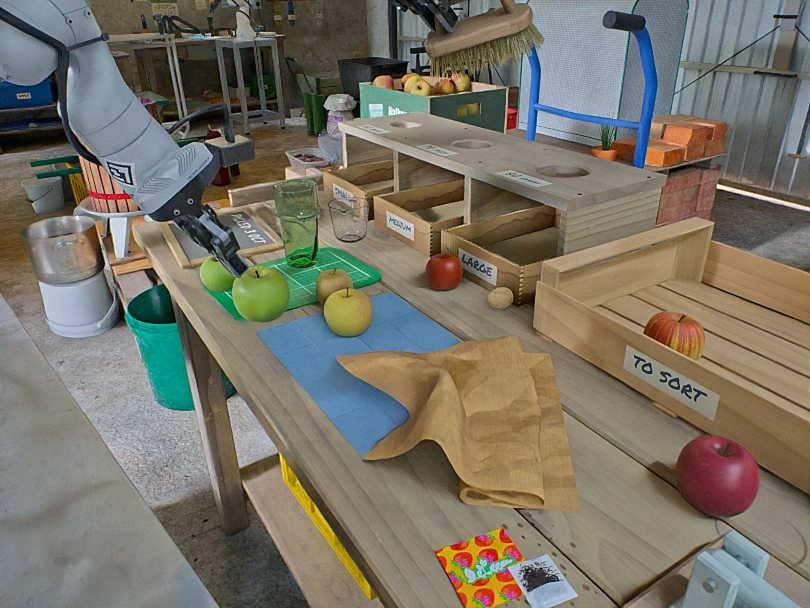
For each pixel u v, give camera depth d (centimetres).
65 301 235.9
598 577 46.6
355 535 50.6
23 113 565.4
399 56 673.5
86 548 46.5
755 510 52.1
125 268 230.0
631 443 60.0
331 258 101.9
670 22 246.8
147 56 556.0
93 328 241.2
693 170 251.1
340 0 682.4
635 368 65.7
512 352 70.6
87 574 44.4
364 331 79.0
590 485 55.1
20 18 51.2
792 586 43.2
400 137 115.0
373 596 117.2
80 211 238.0
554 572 46.8
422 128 121.9
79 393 208.0
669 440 60.3
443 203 121.9
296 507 140.3
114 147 60.6
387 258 102.2
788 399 64.9
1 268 304.9
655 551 48.6
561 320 73.9
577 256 76.0
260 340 79.1
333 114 537.0
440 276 88.6
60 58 54.5
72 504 50.5
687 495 51.4
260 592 137.8
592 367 72.0
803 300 78.0
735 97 382.1
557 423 62.7
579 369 71.7
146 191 60.3
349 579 122.9
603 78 253.7
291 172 257.9
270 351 76.6
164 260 103.4
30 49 51.8
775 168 371.2
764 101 368.2
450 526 51.2
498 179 90.4
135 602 42.3
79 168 347.7
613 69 248.6
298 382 70.5
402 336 79.1
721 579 37.8
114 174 63.1
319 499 55.6
